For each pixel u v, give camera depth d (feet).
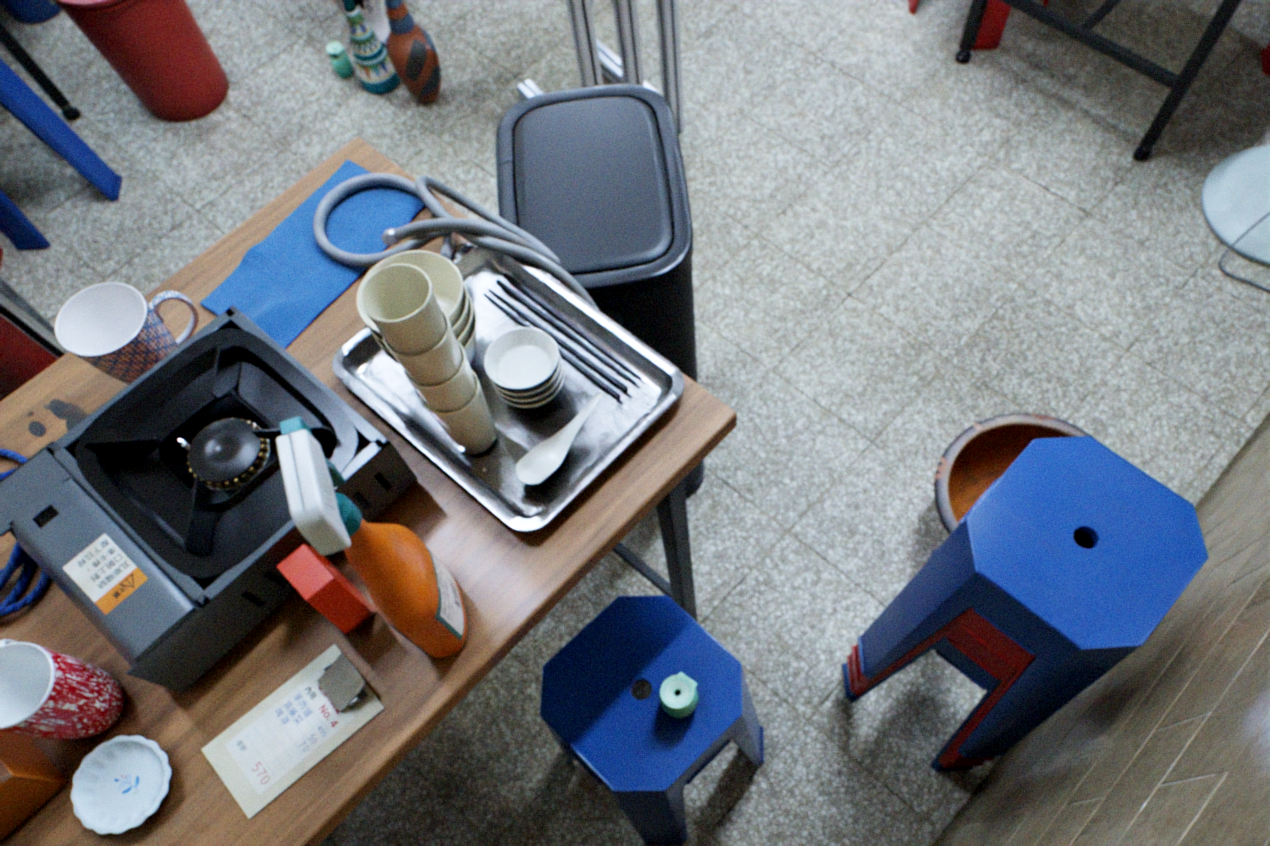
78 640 2.505
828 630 4.997
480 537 2.573
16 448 2.741
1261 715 2.064
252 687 2.436
